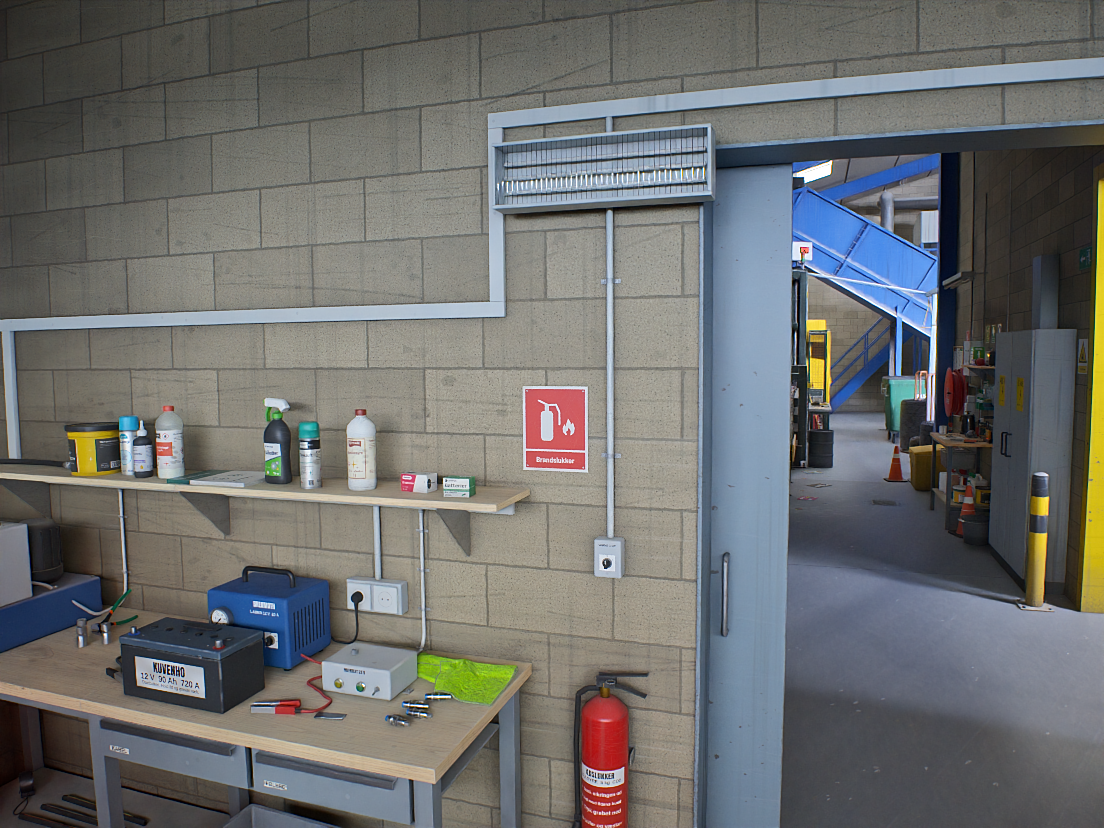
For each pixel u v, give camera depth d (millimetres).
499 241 2273
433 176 2346
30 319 2884
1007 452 6307
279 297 2548
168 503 2761
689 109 2084
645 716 2265
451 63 2301
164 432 2499
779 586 2337
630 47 2135
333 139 2443
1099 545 5235
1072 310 5643
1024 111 1849
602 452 2246
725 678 2408
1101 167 5013
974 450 8932
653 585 2229
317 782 1885
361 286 2450
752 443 2331
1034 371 5642
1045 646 4702
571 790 2356
